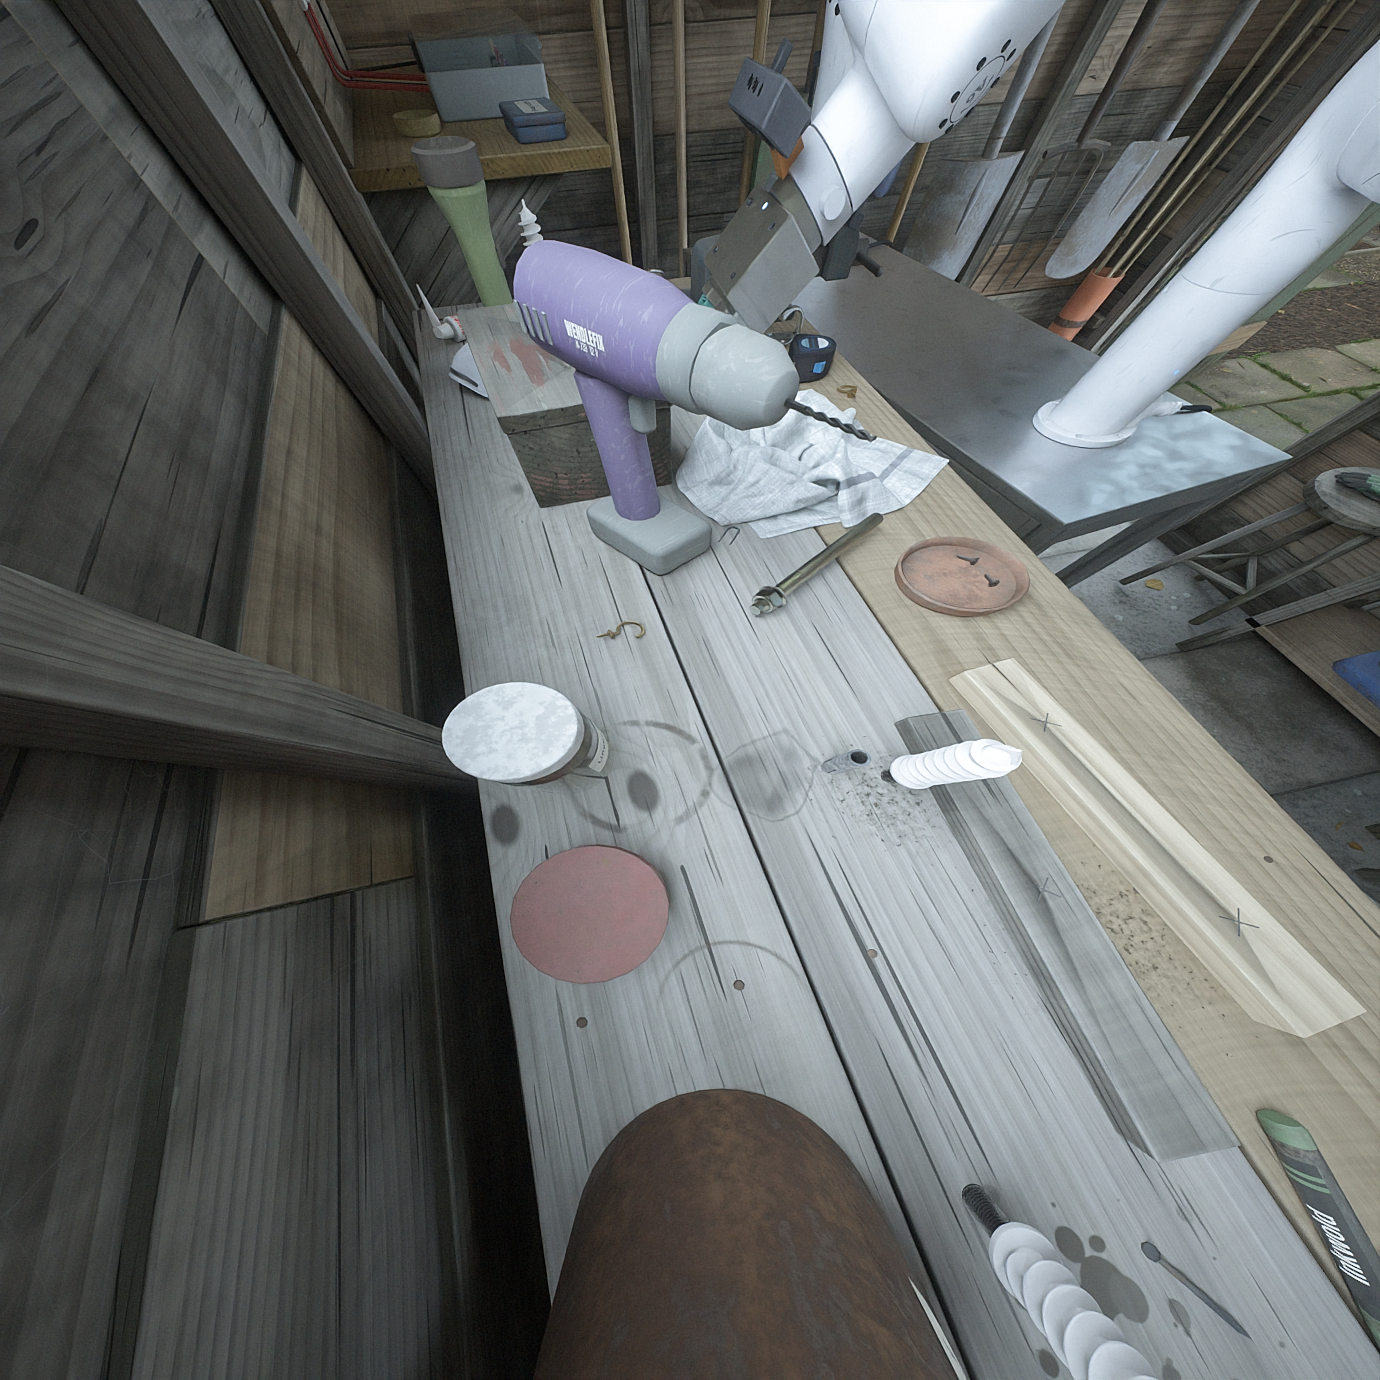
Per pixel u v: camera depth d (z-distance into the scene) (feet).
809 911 0.841
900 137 1.047
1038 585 1.184
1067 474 1.625
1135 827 0.833
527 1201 0.894
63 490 0.499
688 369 0.640
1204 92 3.413
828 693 1.051
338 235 1.770
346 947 0.666
